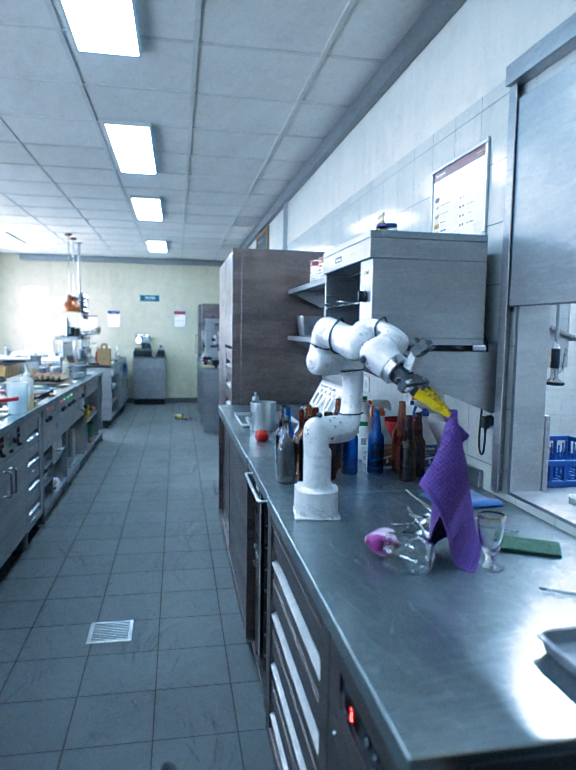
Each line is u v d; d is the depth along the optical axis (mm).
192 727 2153
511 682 906
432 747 761
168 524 4386
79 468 6076
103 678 2446
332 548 1455
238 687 2400
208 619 2960
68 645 2695
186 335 11495
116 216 7059
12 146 4358
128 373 11366
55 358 9361
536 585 1258
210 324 10432
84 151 4459
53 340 11062
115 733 2114
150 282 11278
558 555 1409
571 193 1548
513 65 1769
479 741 773
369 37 2660
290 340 4253
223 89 3266
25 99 3448
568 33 1519
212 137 4091
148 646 2699
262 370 4238
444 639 1031
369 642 1017
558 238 1602
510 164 1817
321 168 4344
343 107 3488
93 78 3144
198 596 3213
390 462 2305
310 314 4261
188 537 4120
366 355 1441
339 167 3862
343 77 3086
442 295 1882
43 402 4235
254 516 2502
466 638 1035
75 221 7434
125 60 2927
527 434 1873
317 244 4465
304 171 4687
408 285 1859
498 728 799
